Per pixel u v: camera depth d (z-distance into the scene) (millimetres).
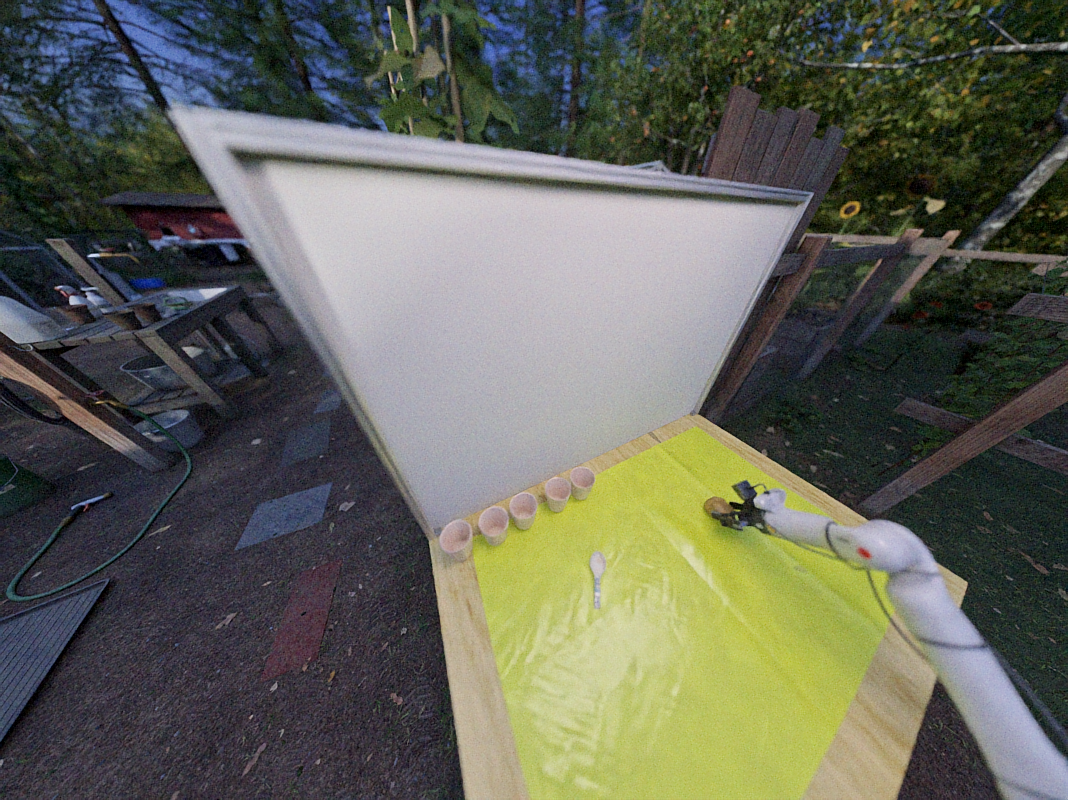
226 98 8463
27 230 5128
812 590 620
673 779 407
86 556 1279
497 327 471
